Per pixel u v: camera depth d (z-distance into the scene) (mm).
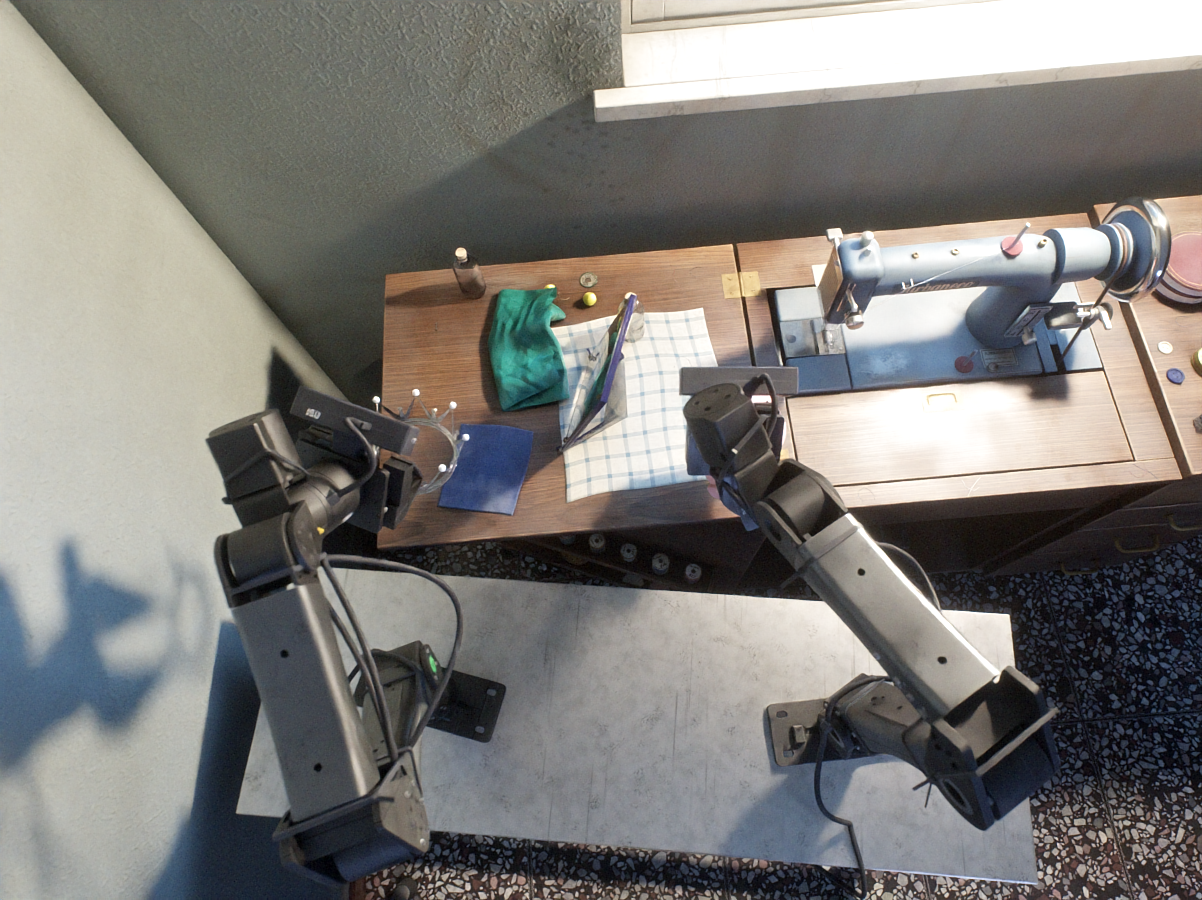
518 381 1136
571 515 1096
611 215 1249
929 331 1175
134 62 918
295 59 931
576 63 969
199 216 1174
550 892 1600
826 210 1282
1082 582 1792
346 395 1768
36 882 770
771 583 1734
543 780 985
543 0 885
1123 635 1748
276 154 1070
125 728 920
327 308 1432
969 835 949
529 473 1121
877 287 1003
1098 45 1010
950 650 609
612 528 1090
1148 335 1147
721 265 1236
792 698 1011
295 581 612
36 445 817
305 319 1461
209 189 1122
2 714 745
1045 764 609
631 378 1169
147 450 1009
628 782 981
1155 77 1071
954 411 1134
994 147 1174
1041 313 1068
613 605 1061
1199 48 1000
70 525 857
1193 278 1126
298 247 1261
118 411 957
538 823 968
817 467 1110
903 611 632
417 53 937
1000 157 1196
